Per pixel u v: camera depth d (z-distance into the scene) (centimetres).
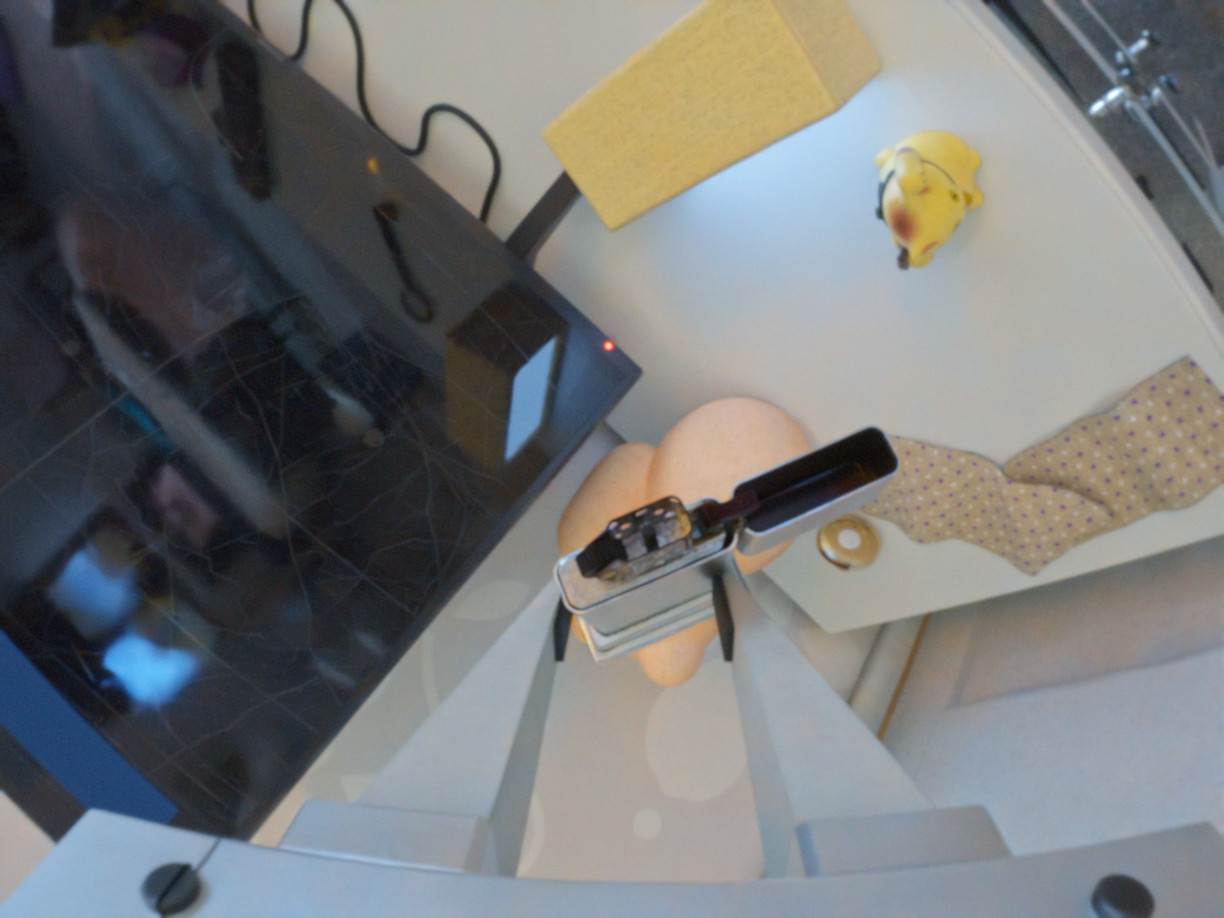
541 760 52.2
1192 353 27.4
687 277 44.8
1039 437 36.7
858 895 5.4
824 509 14.9
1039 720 48.0
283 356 35.2
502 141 44.9
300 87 41.1
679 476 43.8
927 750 58.3
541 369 41.7
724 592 16.2
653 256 45.1
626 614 17.1
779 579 63.1
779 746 9.6
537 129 42.5
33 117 32.3
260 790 28.2
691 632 40.4
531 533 58.1
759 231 39.0
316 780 44.9
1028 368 34.3
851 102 30.2
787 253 39.0
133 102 35.5
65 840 5.8
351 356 36.9
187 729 27.6
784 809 8.7
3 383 28.1
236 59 39.7
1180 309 26.5
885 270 35.9
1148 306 27.5
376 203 40.7
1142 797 34.4
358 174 40.8
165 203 34.7
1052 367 33.2
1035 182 27.4
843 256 36.9
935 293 34.9
